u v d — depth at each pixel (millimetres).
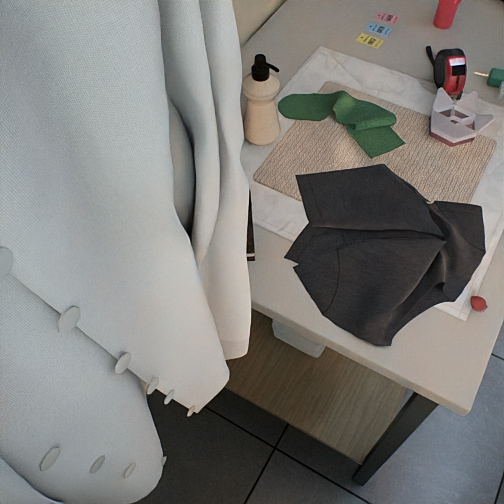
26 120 229
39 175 243
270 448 1513
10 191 230
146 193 350
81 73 264
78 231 295
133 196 354
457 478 1466
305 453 1505
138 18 252
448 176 943
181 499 1441
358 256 846
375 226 864
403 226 855
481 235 873
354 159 966
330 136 998
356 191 917
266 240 876
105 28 247
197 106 345
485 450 1507
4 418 297
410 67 1116
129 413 455
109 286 360
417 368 754
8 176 225
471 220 889
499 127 1015
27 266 259
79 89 273
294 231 882
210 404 1583
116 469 496
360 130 1002
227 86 360
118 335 378
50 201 257
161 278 443
